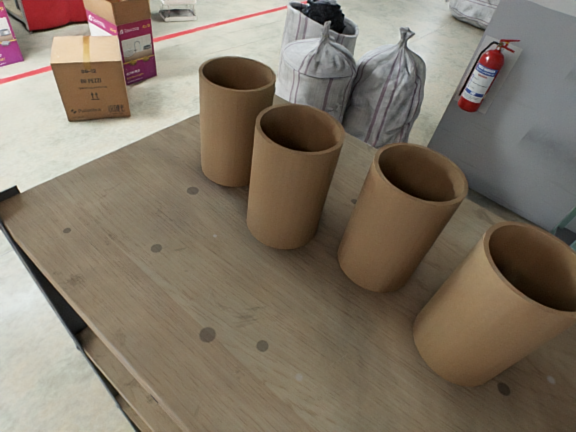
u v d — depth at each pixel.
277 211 0.359
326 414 0.289
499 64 2.379
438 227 0.310
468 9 6.388
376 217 0.318
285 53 2.315
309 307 0.354
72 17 4.210
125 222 0.394
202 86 0.379
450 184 0.332
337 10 2.626
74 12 4.178
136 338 0.310
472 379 0.308
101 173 0.441
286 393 0.296
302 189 0.336
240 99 0.370
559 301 0.277
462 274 0.281
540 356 0.350
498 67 2.394
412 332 0.350
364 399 0.301
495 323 0.256
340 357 0.323
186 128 0.529
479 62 2.453
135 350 0.303
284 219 0.365
